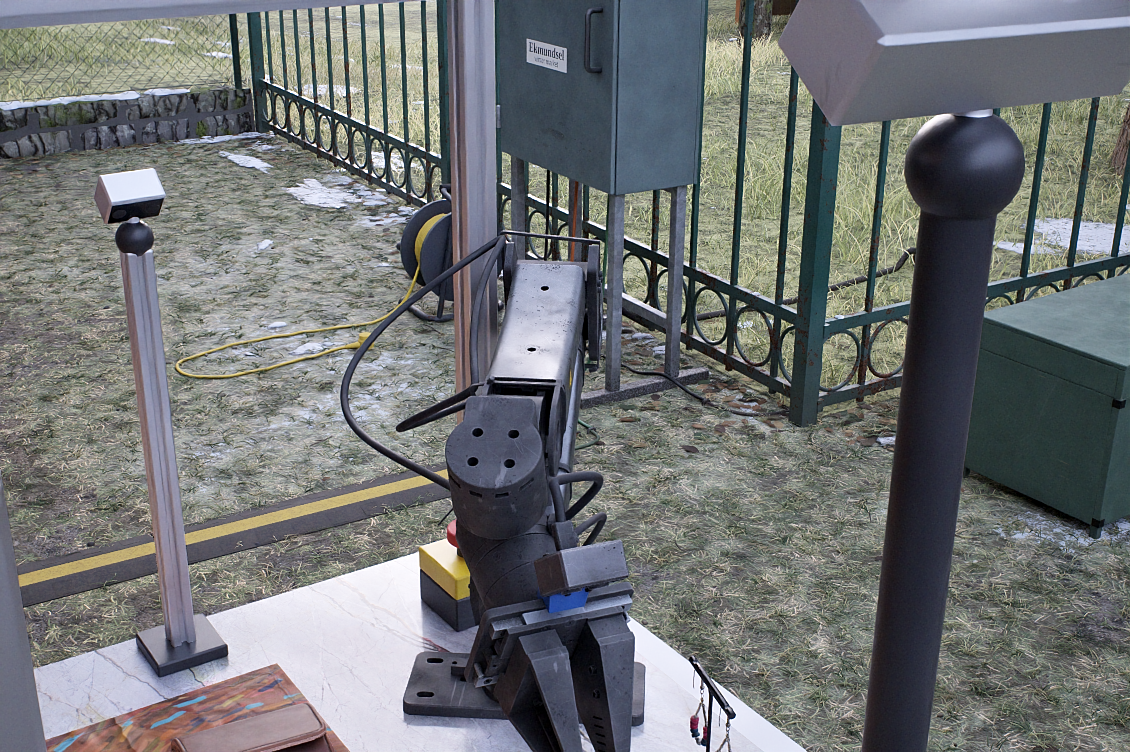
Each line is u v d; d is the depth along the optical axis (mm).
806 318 3314
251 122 6655
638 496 3041
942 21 287
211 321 4123
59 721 1053
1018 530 2923
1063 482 2918
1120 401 2758
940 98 304
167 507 1088
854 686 2371
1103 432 2807
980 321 334
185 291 4387
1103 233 5068
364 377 3689
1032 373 2926
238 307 4244
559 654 812
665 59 3275
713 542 2865
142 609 2605
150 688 1094
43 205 5351
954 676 2416
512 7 3555
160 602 2614
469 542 890
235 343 3927
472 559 886
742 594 2671
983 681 2400
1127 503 2904
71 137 6235
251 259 4716
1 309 4212
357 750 1022
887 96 294
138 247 999
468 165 1161
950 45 288
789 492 3070
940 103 305
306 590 1236
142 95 6418
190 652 1120
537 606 831
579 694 858
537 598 845
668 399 3582
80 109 6204
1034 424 2950
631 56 3221
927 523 351
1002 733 2264
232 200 5458
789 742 1039
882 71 286
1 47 8619
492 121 1160
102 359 3823
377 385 3658
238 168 5970
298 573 2731
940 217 323
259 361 3795
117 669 1118
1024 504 3019
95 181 5735
